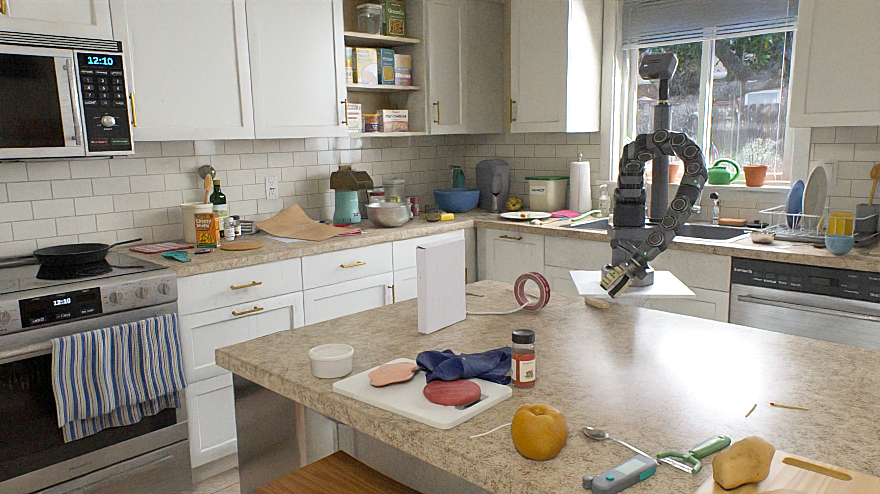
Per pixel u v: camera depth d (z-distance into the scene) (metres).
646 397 1.230
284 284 2.871
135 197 3.011
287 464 2.288
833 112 2.692
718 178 3.334
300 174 3.600
